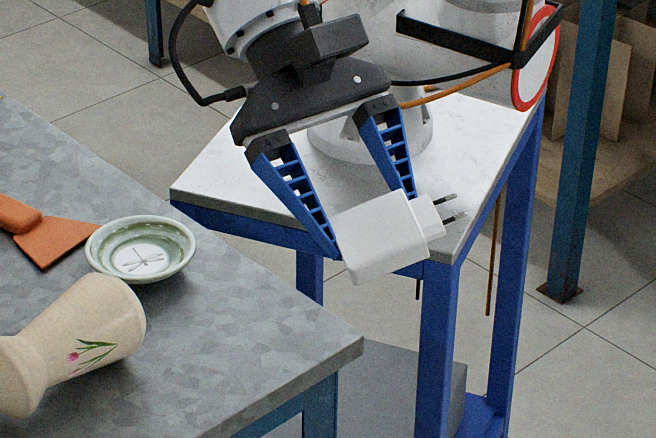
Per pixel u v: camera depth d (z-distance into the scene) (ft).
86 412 3.564
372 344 6.600
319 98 3.350
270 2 3.325
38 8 11.282
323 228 3.269
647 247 8.669
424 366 5.139
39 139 4.644
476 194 5.118
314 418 3.922
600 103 7.501
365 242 3.238
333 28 3.162
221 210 5.099
